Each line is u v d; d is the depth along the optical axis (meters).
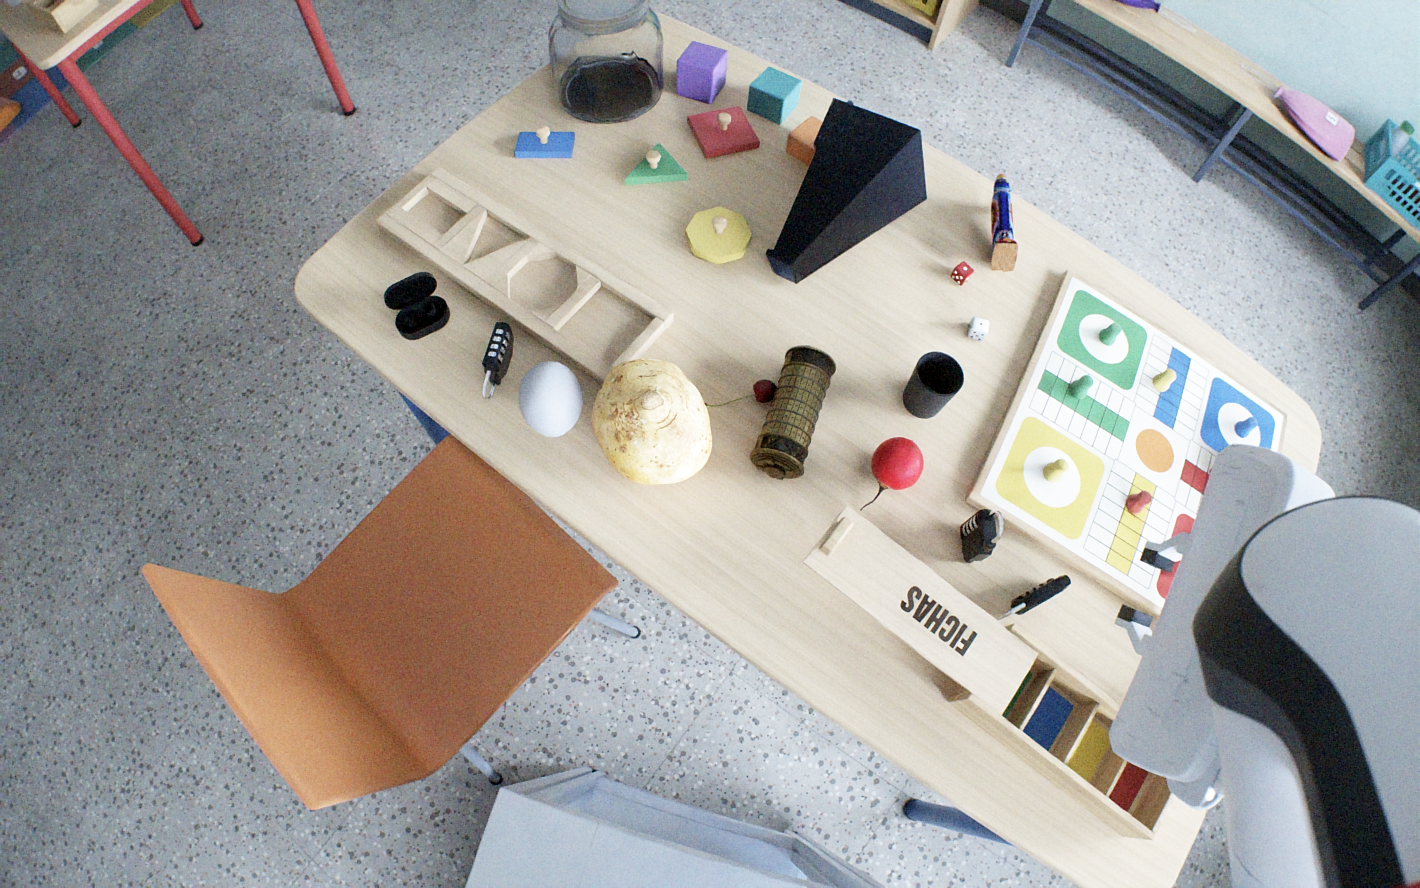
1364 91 1.517
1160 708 0.348
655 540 0.681
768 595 0.663
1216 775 0.305
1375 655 0.129
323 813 1.171
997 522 0.698
